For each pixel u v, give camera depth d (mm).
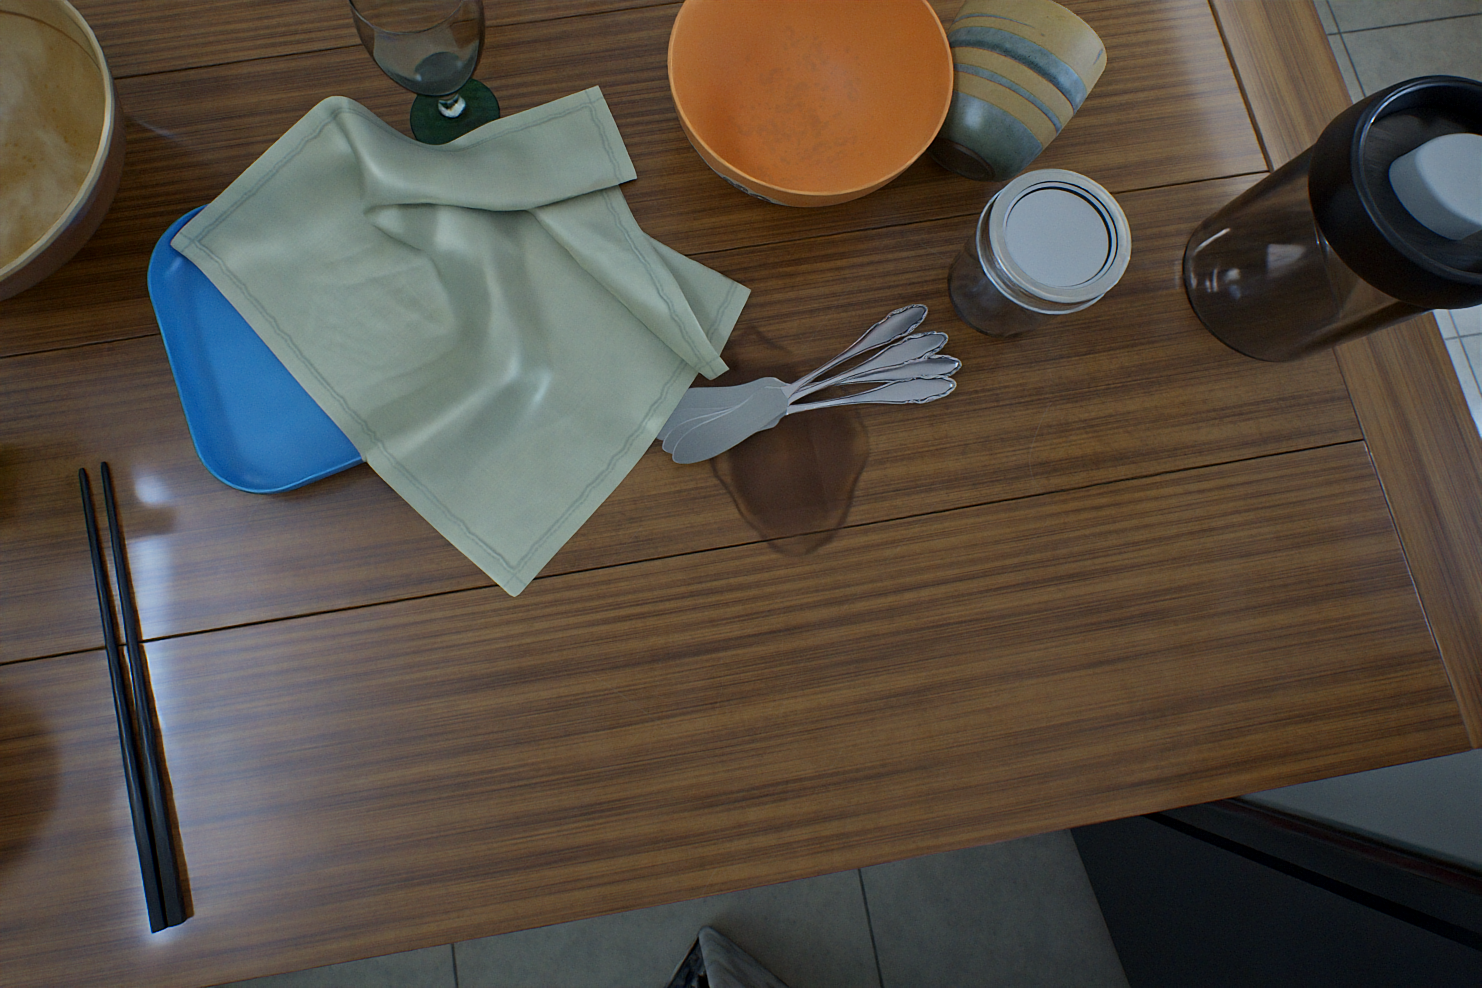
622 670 504
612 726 497
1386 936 646
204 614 508
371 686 500
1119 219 477
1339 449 540
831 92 581
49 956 465
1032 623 513
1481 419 1319
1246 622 515
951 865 1166
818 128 578
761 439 536
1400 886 619
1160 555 523
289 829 482
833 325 554
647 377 543
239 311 547
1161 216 574
